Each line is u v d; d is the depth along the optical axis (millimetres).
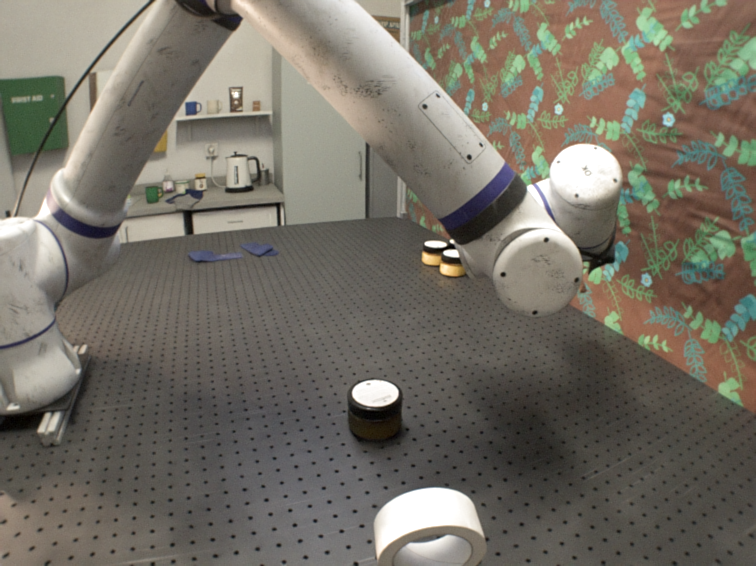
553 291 456
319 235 1701
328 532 471
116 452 559
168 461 559
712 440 578
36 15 2054
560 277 450
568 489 526
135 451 568
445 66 1509
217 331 942
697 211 720
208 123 2699
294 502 513
